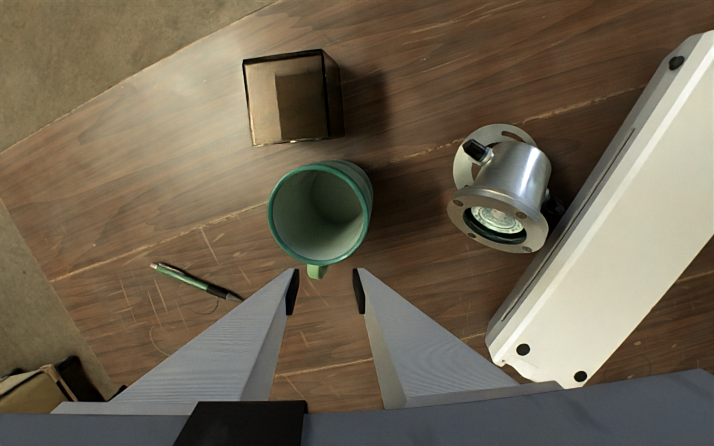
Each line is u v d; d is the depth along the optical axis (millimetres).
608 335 304
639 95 316
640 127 267
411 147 361
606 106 324
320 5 324
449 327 425
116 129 388
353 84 346
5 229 1411
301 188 348
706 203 255
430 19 318
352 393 477
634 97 317
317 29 331
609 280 286
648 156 249
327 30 331
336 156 372
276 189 277
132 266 450
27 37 1113
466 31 318
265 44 341
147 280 455
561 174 351
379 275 412
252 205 401
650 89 281
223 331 73
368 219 277
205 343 67
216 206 406
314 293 430
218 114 370
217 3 1020
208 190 401
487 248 387
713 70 223
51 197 430
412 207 381
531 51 316
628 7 292
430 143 357
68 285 477
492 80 330
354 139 364
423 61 331
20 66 1152
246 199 399
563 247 304
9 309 1577
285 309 106
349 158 371
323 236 346
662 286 282
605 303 293
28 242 461
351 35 330
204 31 1053
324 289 426
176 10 1038
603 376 427
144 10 1047
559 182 354
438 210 379
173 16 1045
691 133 240
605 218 269
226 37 342
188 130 379
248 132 373
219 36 342
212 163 389
